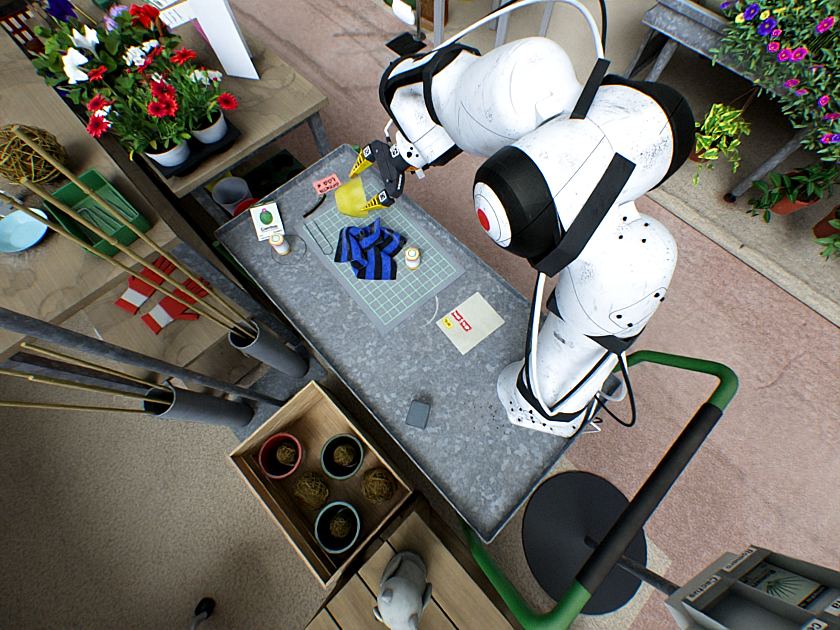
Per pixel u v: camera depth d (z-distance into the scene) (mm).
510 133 366
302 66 2291
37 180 822
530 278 1749
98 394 1543
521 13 2490
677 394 1548
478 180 336
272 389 1547
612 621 1263
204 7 931
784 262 1776
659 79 2255
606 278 333
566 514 1360
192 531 1359
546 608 1276
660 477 537
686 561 1328
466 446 852
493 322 963
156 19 831
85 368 937
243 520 1373
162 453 1458
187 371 897
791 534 1360
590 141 302
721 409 574
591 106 321
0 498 1398
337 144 2056
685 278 1751
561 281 401
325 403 1519
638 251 320
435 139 631
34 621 1259
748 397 1544
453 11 2496
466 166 1999
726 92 2212
